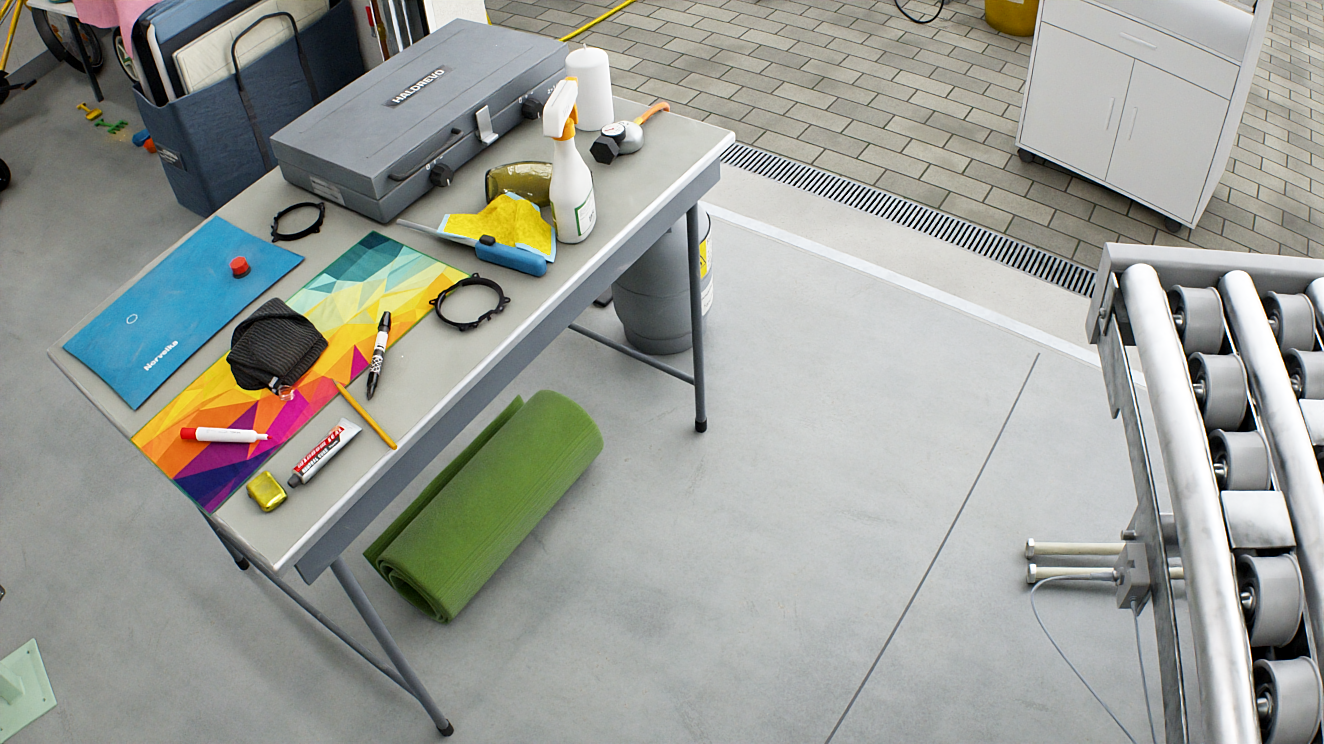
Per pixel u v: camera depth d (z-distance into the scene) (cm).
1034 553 169.5
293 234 138.4
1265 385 100.9
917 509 181.4
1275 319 112.2
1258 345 104.9
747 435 197.3
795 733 150.6
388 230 138.5
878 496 184.3
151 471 197.1
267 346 116.4
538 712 155.7
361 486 105.3
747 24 331.4
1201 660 79.4
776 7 341.4
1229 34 202.1
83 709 153.1
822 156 267.8
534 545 180.6
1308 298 113.0
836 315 221.0
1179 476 94.1
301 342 117.6
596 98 149.8
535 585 174.2
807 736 150.0
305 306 127.2
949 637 161.1
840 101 289.5
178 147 244.0
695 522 182.7
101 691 156.3
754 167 265.2
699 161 146.3
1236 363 103.6
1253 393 103.5
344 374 117.3
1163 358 105.4
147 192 282.6
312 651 164.7
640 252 143.4
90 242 265.5
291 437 110.2
